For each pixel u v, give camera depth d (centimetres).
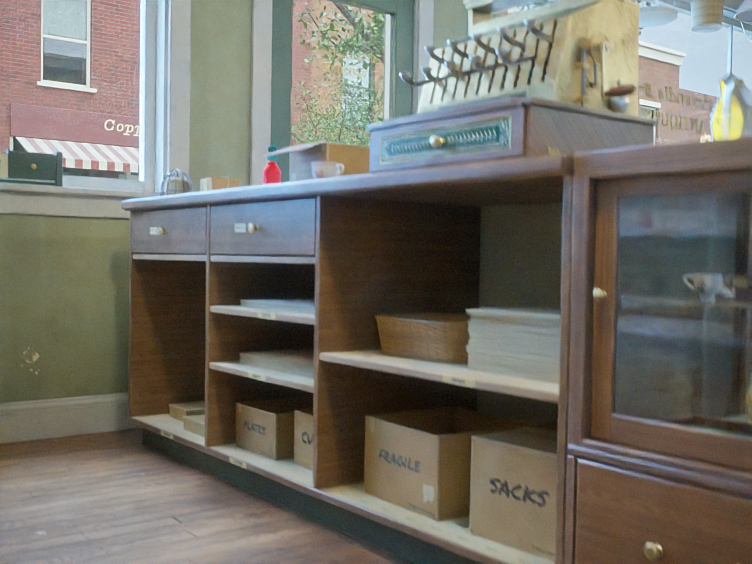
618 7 200.6
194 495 262.9
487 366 193.3
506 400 255.6
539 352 181.8
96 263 351.1
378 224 239.7
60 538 221.0
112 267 355.2
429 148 202.0
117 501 255.1
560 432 165.0
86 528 229.5
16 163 328.5
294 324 297.5
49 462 301.0
